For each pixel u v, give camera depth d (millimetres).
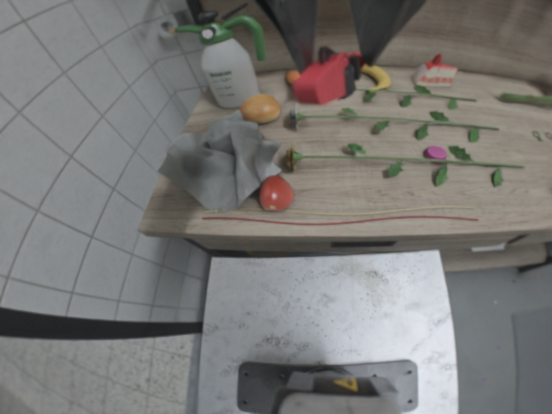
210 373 232
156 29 541
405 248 450
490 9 360
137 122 601
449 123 421
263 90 587
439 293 250
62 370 937
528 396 583
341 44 552
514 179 341
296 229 352
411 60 565
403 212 342
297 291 280
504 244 858
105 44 429
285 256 1014
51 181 358
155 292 664
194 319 873
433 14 422
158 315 659
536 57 434
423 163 388
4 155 258
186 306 829
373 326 243
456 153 386
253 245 476
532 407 540
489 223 307
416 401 177
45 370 928
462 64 539
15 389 816
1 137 248
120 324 495
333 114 491
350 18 476
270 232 355
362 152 390
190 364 964
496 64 505
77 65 371
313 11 92
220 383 224
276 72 642
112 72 477
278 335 253
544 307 813
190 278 881
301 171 412
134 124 590
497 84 513
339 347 235
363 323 247
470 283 996
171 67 678
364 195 368
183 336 1052
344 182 387
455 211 329
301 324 257
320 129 468
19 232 288
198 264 953
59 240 372
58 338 318
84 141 432
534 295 869
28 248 303
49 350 1013
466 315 914
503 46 444
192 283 892
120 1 422
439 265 269
